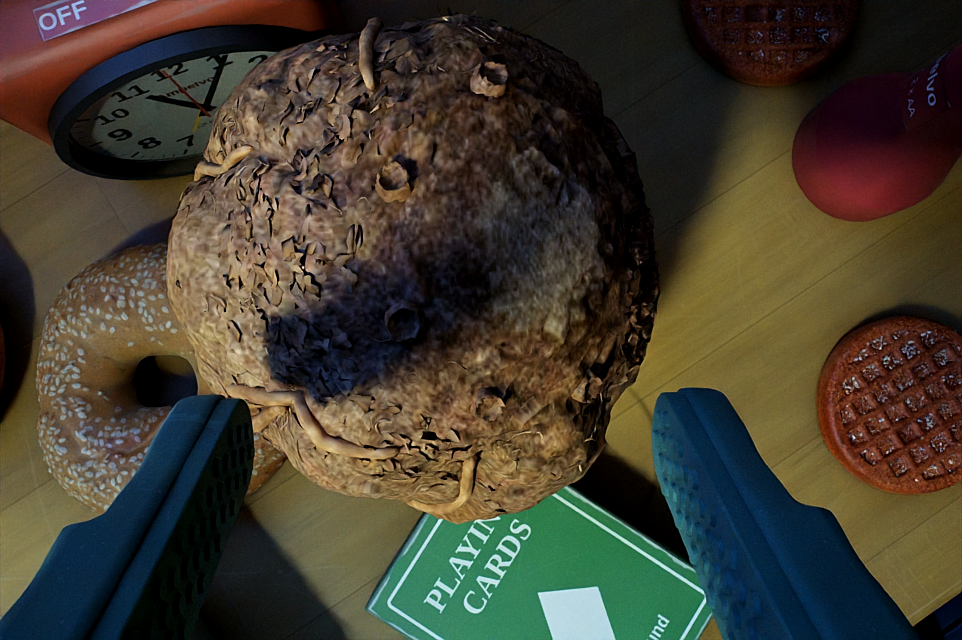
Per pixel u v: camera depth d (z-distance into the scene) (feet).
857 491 0.864
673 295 0.877
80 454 0.776
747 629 0.309
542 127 0.519
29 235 0.869
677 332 0.874
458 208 0.482
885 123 0.743
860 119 0.770
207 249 0.521
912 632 0.276
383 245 0.476
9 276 0.866
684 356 0.872
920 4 0.907
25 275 0.866
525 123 0.510
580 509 0.796
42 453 0.852
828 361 0.864
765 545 0.320
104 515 0.332
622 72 0.895
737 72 0.878
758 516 0.333
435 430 0.511
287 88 0.523
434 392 0.492
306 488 0.854
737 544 0.325
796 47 0.872
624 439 0.864
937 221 0.889
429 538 0.791
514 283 0.492
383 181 0.473
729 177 0.888
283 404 0.521
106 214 0.873
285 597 0.845
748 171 0.889
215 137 0.565
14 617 0.279
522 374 0.514
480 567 0.790
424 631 0.784
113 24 0.598
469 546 0.791
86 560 0.305
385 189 0.467
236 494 0.418
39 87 0.613
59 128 0.647
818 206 0.880
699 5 0.874
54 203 0.872
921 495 0.865
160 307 0.776
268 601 0.845
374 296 0.474
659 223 0.883
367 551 0.850
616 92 0.893
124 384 0.820
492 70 0.514
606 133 0.593
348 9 0.895
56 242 0.869
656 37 0.899
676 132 0.891
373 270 0.474
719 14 0.875
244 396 0.536
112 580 0.296
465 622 0.785
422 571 0.788
